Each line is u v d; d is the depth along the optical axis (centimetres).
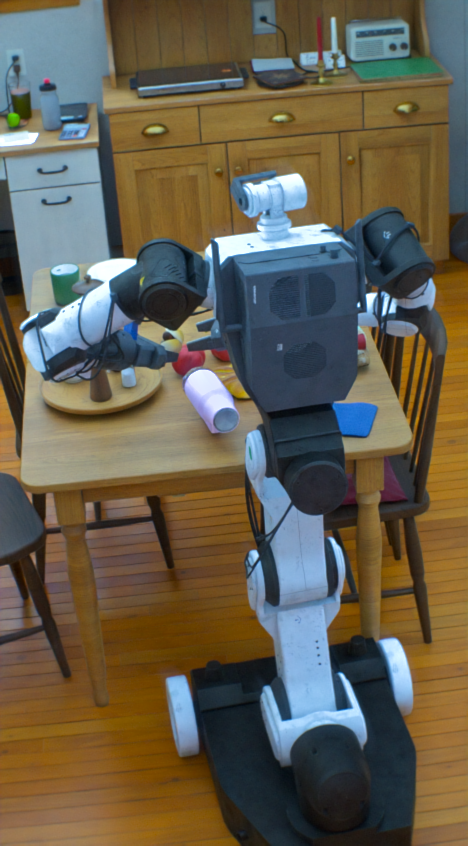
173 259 256.1
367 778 285.5
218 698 328.8
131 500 440.1
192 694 359.1
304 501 258.9
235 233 547.5
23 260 539.4
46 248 537.9
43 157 519.1
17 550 343.0
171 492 325.5
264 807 299.9
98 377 334.4
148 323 379.3
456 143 585.3
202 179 535.3
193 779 332.0
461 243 578.7
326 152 534.0
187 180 534.5
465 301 547.0
